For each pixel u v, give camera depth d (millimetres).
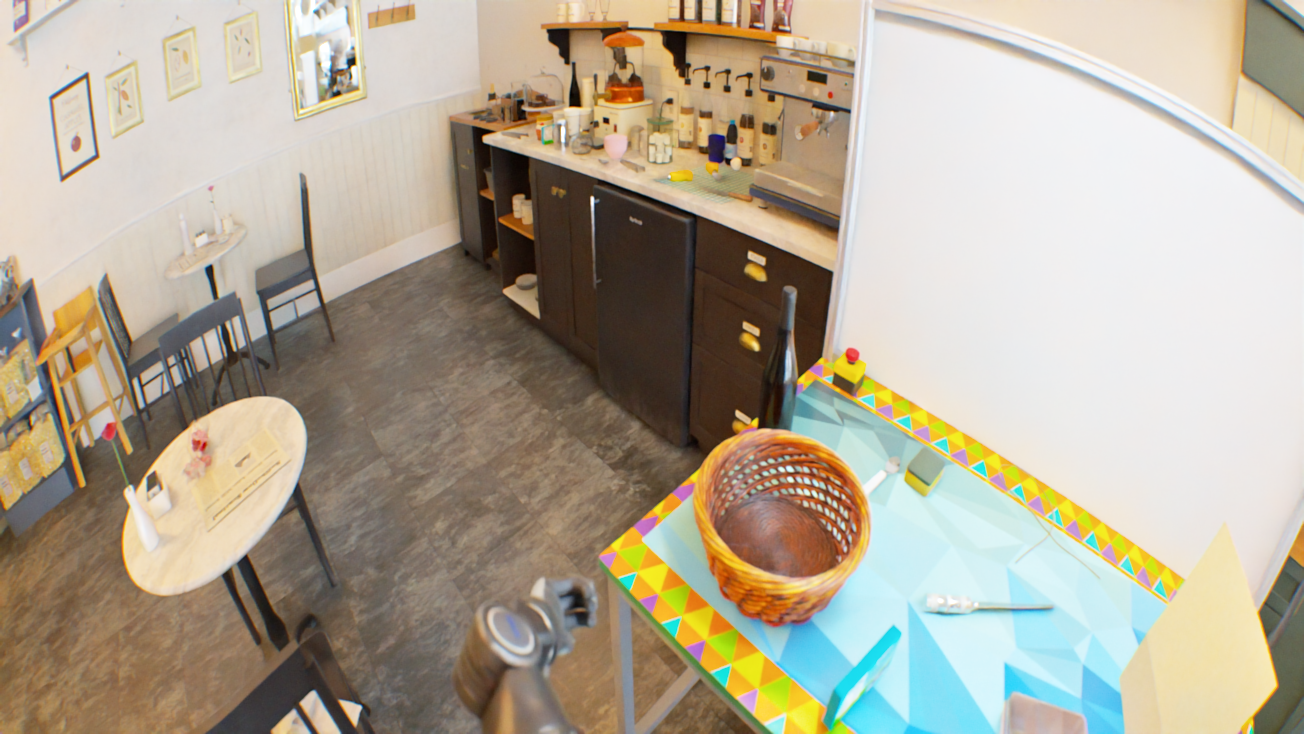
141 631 1354
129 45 1774
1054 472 1021
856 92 1131
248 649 1462
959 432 1197
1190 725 404
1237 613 378
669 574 906
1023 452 1077
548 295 2897
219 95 2437
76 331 1626
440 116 3830
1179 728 426
